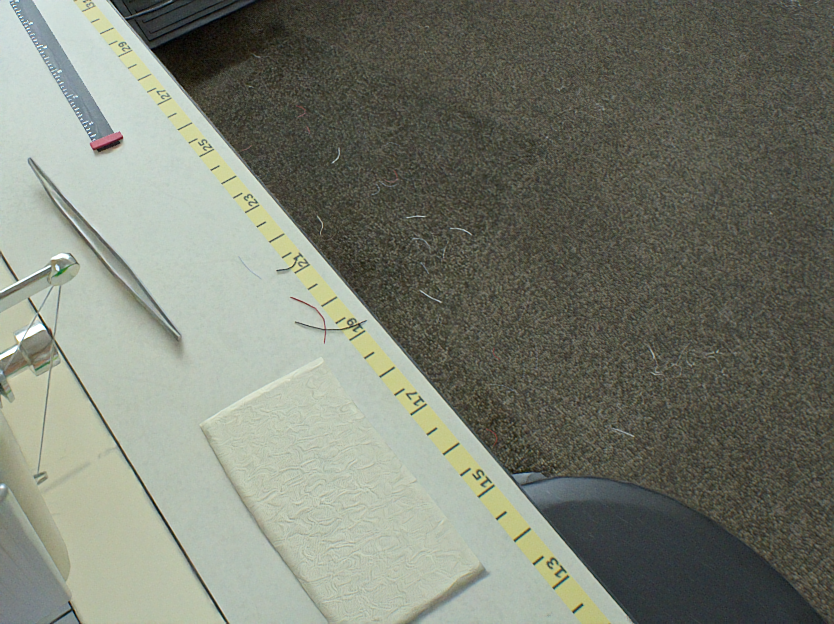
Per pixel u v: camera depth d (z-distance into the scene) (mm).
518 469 1194
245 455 428
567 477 718
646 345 1300
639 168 1480
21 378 449
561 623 392
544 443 1214
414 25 1655
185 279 483
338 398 446
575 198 1443
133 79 564
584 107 1551
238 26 1645
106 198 512
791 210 1438
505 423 1229
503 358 1283
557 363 1281
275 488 420
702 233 1410
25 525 191
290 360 458
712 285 1358
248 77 1575
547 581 401
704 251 1392
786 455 1214
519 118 1534
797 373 1281
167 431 436
